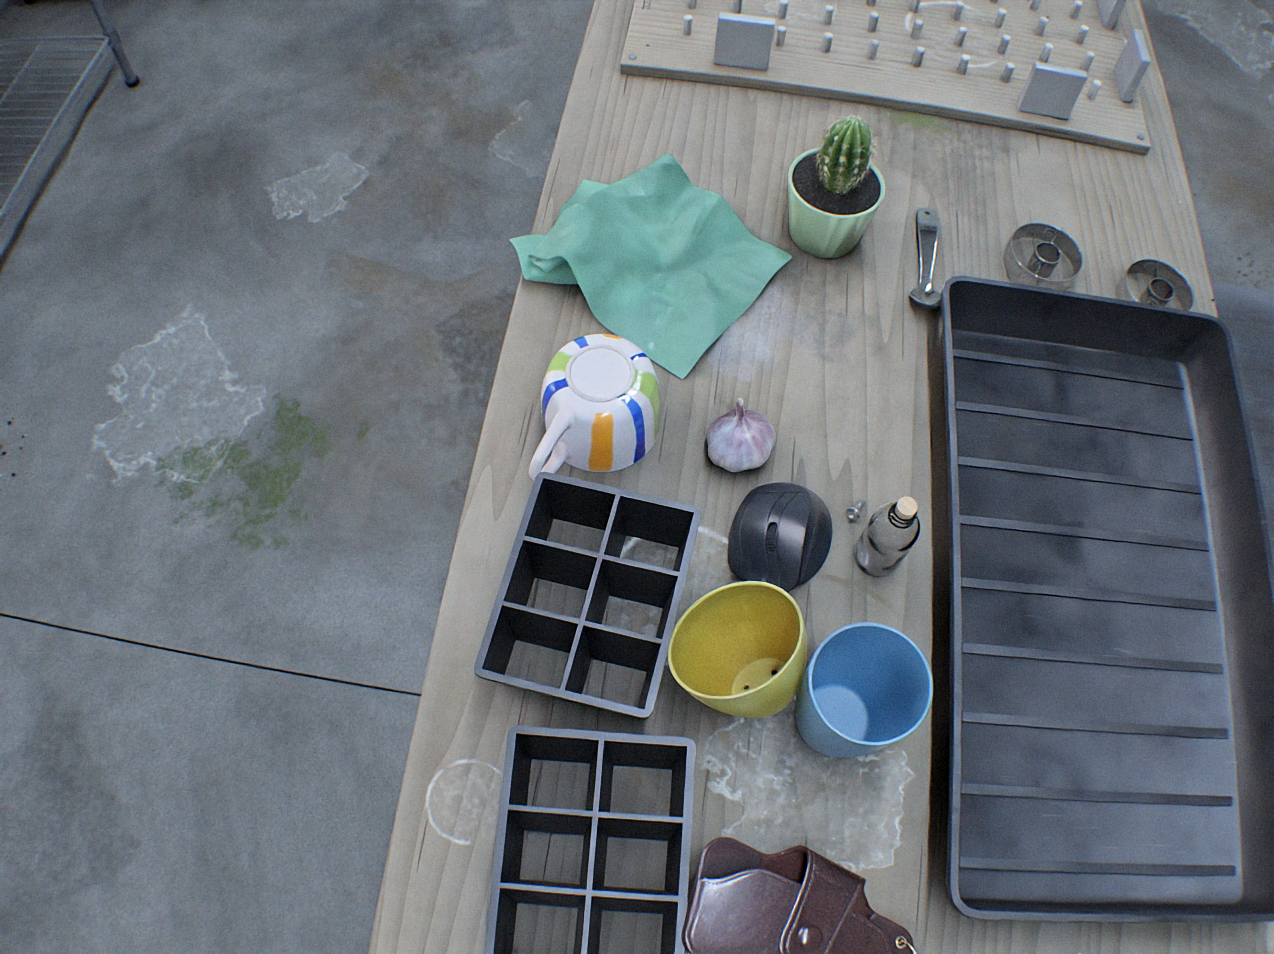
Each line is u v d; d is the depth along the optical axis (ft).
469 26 7.427
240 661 5.179
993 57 3.525
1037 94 3.306
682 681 2.303
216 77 7.187
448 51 7.289
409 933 2.229
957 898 2.093
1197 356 2.914
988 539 2.694
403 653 5.225
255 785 4.889
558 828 2.305
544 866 2.309
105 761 4.906
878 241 3.159
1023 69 3.503
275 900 4.637
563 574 2.578
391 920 2.241
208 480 5.650
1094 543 2.693
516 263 6.365
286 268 6.337
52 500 5.572
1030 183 3.303
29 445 5.734
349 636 5.258
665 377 2.912
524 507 2.722
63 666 5.126
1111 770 2.410
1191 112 7.269
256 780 4.901
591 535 2.690
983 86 3.446
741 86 3.459
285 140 6.862
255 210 6.562
